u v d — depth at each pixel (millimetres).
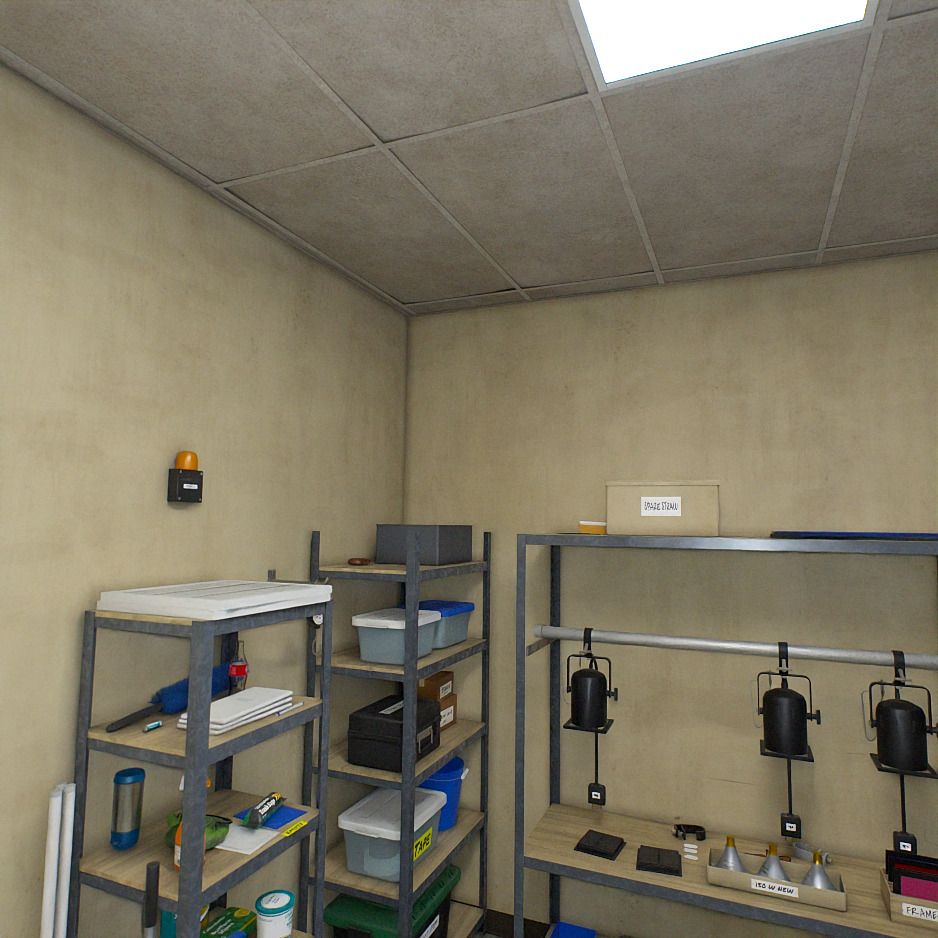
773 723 2266
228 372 2201
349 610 2835
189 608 1585
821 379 2620
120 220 1831
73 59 1519
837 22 1382
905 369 2511
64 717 1652
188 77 1574
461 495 3183
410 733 2344
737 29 1405
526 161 1921
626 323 2943
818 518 2582
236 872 1613
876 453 2524
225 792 2065
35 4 1357
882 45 1449
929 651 2405
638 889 2247
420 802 2638
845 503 2550
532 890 2889
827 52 1470
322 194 2135
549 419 3044
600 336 2984
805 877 2179
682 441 2806
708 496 2352
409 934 2298
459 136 1805
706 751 2666
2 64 1540
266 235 2392
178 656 1985
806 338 2654
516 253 2575
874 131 1758
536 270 2746
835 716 2502
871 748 2449
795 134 1774
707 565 2725
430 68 1532
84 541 1712
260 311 2353
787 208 2184
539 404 3069
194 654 1530
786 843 2529
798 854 2422
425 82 1581
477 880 2989
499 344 3174
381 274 2809
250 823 1801
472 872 3001
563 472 2996
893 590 2465
